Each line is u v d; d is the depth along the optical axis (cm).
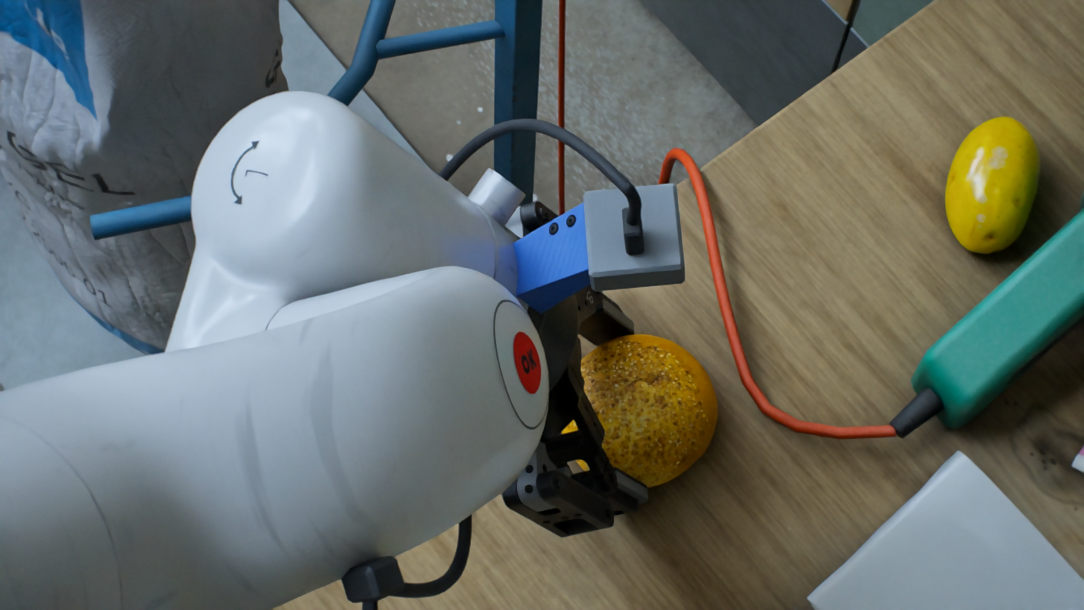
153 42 117.8
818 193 94.6
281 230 63.1
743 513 87.9
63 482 46.3
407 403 54.0
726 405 90.0
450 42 131.6
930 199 94.7
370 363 53.6
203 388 51.1
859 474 88.9
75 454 47.4
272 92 139.2
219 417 50.8
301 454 51.5
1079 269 86.1
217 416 50.8
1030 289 86.4
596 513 80.5
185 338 63.5
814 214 94.2
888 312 92.2
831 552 87.3
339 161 63.3
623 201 70.8
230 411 51.0
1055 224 94.5
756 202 94.3
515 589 86.1
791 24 163.2
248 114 65.7
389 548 54.1
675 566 86.8
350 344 53.5
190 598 50.4
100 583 46.3
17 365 173.1
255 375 51.7
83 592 45.6
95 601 46.1
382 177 64.6
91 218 124.7
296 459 51.4
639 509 87.8
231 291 64.0
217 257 64.4
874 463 89.1
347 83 129.3
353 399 52.7
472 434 56.6
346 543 52.7
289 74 186.2
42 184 140.7
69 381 50.7
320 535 52.0
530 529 87.2
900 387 90.7
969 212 91.3
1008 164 91.1
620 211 70.6
